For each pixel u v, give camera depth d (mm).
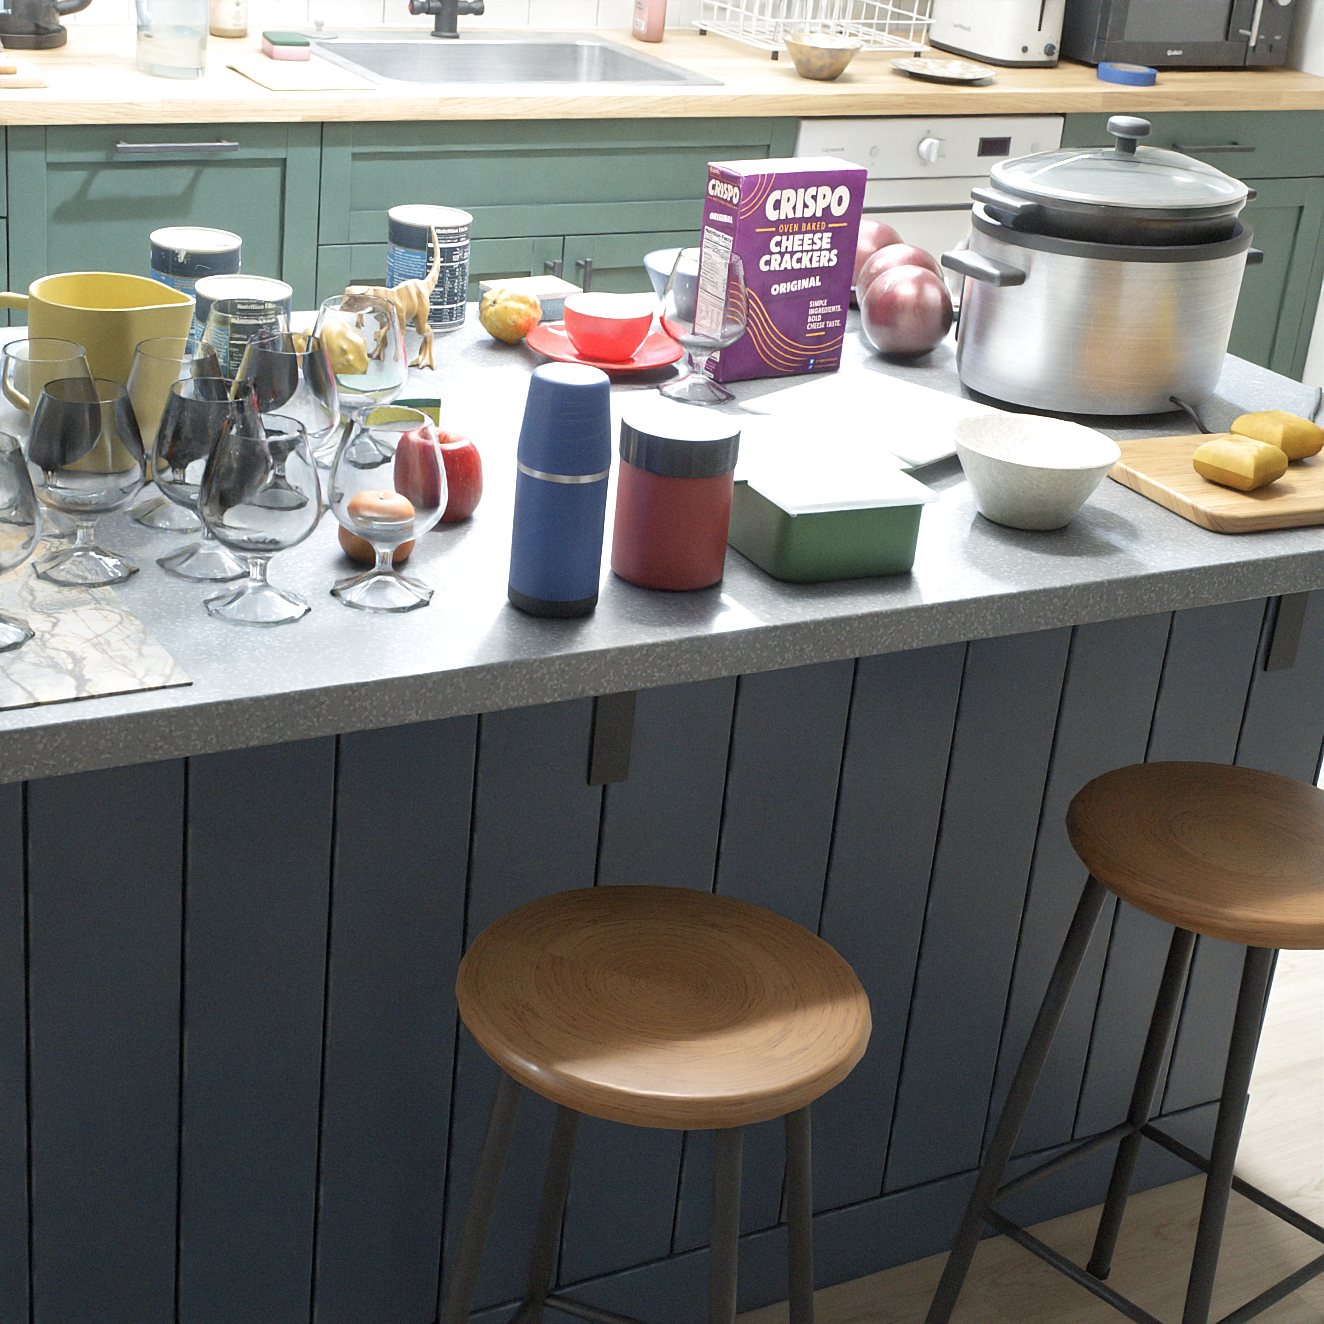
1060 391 2366
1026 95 4343
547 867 2143
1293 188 4801
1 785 1838
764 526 1910
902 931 2409
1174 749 2509
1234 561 2054
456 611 1786
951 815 2379
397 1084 2154
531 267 3992
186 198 3649
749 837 2253
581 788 2128
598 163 3987
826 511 1885
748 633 1810
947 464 2231
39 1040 1945
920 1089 2517
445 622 1764
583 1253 2358
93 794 1882
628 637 1770
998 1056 2565
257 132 3657
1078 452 2129
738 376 2413
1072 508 2068
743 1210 2452
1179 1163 2792
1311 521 2154
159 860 1936
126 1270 2082
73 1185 2018
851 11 4436
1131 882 2078
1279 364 4977
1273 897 2068
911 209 4285
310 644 1703
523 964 1847
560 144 3928
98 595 1744
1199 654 2471
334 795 2007
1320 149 4796
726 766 2214
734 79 4169
